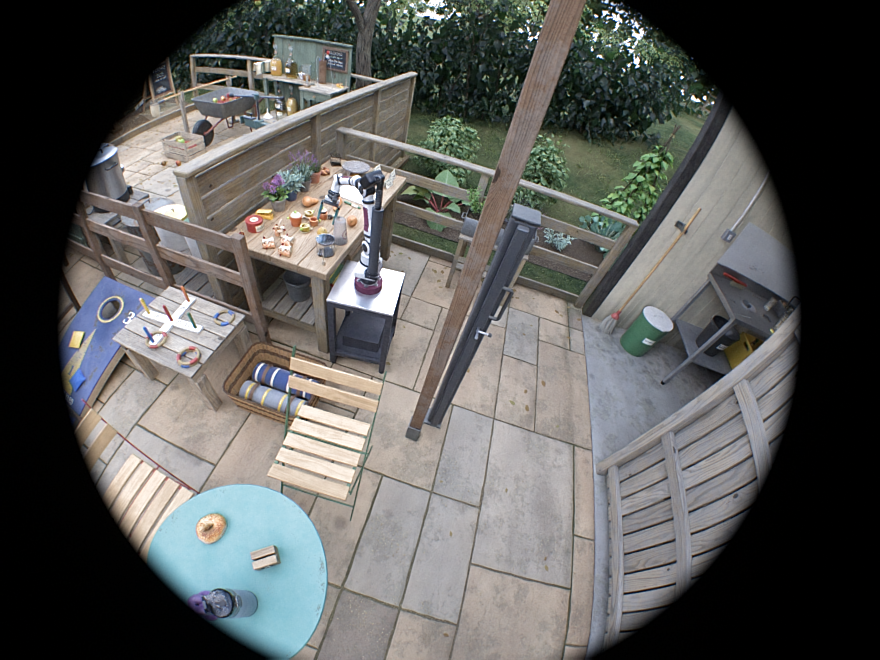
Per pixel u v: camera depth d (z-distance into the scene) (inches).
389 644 51.15
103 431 39.88
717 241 91.39
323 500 66.28
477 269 40.35
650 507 60.32
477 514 70.35
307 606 33.28
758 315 87.23
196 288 91.72
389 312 72.44
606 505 76.20
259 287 82.87
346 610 53.72
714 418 52.75
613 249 107.45
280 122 79.40
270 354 80.67
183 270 95.33
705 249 94.37
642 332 108.45
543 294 129.20
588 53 209.74
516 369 100.60
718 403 53.07
